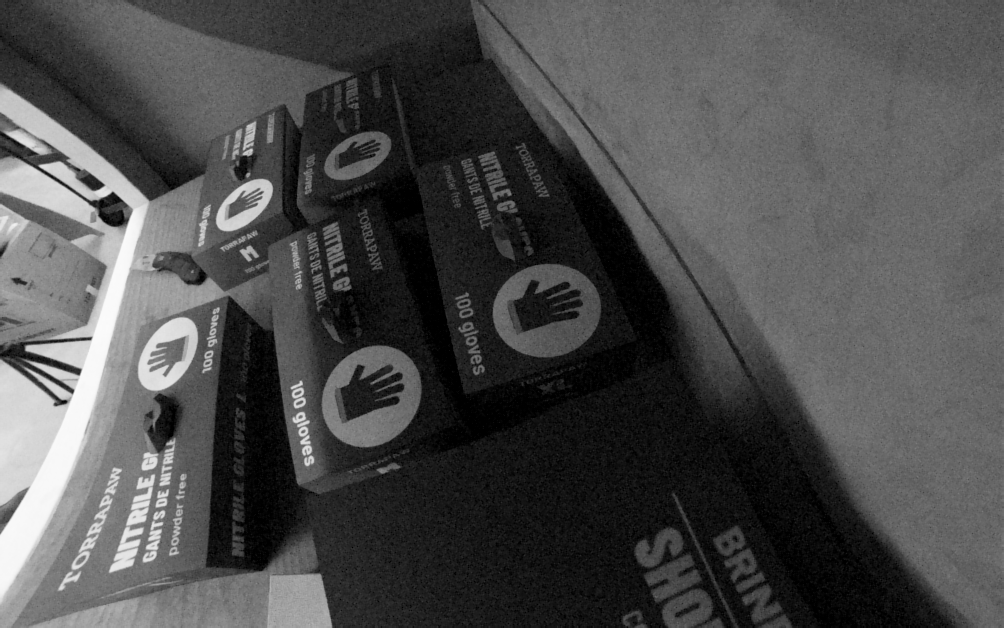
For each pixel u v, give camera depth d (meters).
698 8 0.182
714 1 0.170
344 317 0.365
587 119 0.398
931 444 0.140
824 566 0.224
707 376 0.330
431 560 0.195
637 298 0.422
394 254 0.402
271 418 0.414
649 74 0.257
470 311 0.359
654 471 0.201
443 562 0.193
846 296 0.160
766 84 0.163
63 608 0.280
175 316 0.413
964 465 0.134
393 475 0.219
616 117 0.334
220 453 0.335
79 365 2.005
